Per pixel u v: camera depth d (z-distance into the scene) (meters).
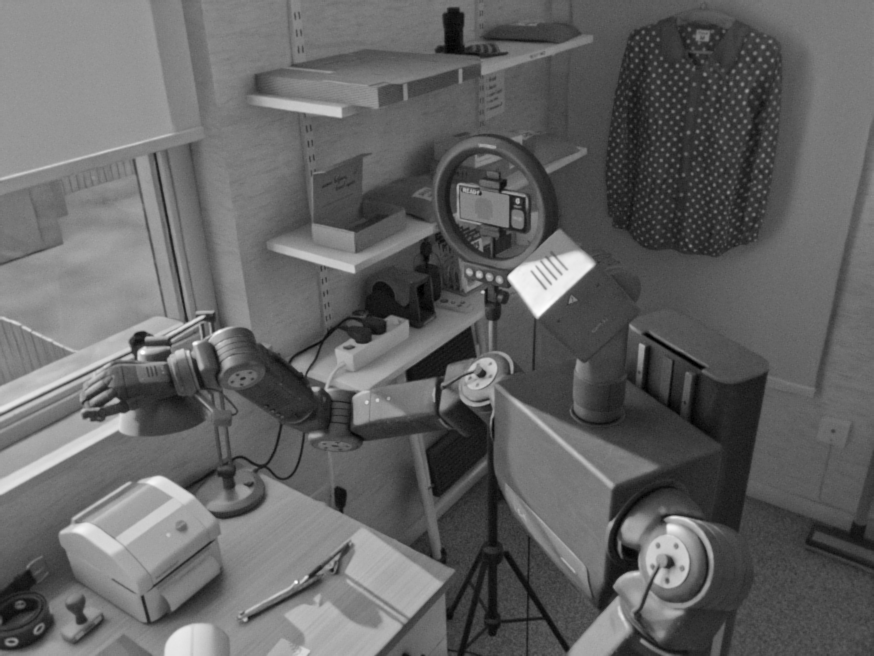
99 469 1.502
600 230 2.575
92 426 1.492
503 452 1.132
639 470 0.926
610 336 0.913
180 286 1.702
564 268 0.906
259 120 1.606
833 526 2.521
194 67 1.510
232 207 1.606
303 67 1.579
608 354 0.974
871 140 2.050
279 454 1.908
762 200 2.136
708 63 2.077
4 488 1.335
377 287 1.957
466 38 2.103
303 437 1.785
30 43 1.232
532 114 2.479
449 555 2.460
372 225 1.621
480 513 2.627
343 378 1.730
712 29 2.053
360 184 1.735
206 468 1.725
